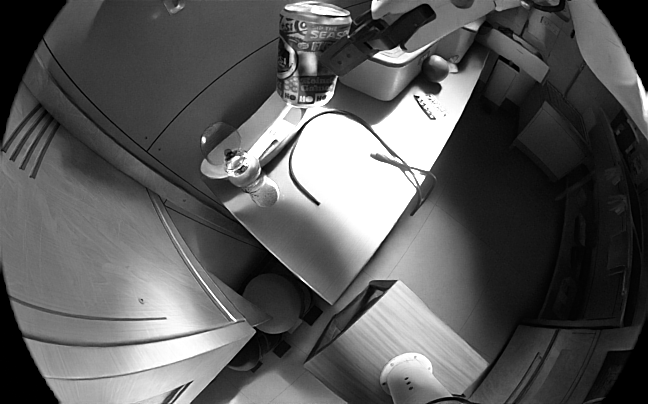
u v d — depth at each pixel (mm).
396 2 90
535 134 955
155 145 290
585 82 420
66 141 93
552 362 321
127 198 213
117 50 114
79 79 78
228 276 816
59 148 75
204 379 178
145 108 229
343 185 374
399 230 1187
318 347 478
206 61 274
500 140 1331
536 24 488
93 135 152
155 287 148
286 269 1177
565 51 424
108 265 102
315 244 343
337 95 460
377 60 316
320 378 369
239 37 288
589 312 278
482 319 921
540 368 370
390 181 368
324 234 347
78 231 81
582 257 693
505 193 1175
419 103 430
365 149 396
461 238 1121
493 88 1270
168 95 255
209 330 172
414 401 198
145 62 175
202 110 340
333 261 330
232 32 268
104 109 155
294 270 331
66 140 93
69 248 61
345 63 163
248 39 306
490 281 997
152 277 155
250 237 777
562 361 260
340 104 447
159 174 324
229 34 267
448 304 997
